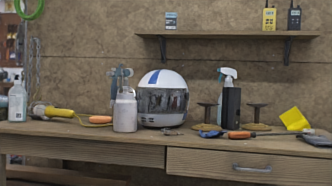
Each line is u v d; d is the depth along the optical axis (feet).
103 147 3.966
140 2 5.645
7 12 23.094
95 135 3.910
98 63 5.849
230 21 5.350
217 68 5.424
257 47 5.281
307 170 3.442
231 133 3.895
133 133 4.109
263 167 3.532
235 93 4.602
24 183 5.280
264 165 3.529
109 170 5.891
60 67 6.004
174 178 5.651
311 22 5.101
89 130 4.218
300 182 3.461
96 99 5.885
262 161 3.531
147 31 5.087
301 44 5.144
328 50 5.068
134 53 5.705
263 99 5.295
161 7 5.574
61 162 5.916
